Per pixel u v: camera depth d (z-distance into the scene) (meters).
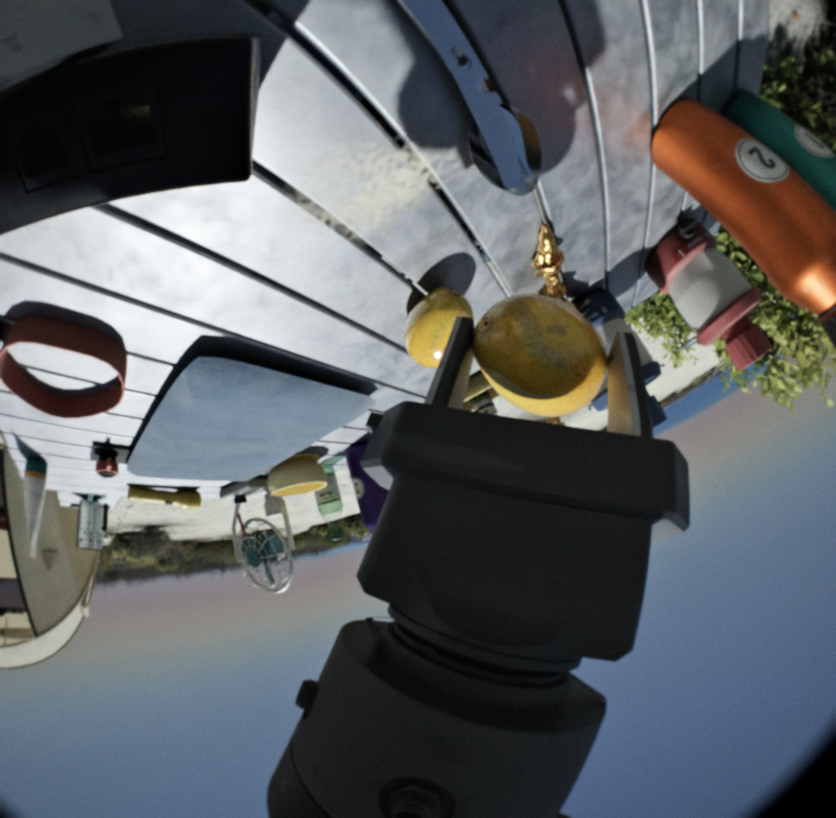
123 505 3.124
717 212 0.127
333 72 0.258
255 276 0.198
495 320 0.125
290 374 0.314
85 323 0.166
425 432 0.097
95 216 0.114
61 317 0.152
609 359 0.124
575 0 0.069
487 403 0.460
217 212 0.146
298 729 0.052
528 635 0.053
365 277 0.228
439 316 0.231
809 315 0.452
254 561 0.555
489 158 0.154
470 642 0.054
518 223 0.215
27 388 0.172
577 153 0.162
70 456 0.316
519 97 0.124
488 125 0.128
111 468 0.320
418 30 0.088
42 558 1.381
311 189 0.154
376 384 0.393
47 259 0.116
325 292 0.230
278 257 0.188
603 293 0.330
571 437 0.080
